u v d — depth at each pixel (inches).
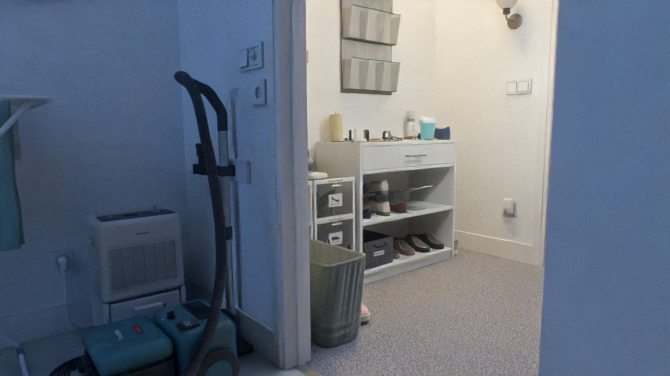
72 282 72.03
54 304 70.74
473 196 116.37
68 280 71.65
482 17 109.79
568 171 26.21
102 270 63.04
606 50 23.69
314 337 66.76
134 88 75.02
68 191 70.43
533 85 101.44
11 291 67.05
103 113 72.46
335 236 87.28
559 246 27.08
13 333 67.34
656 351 22.33
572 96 25.67
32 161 67.08
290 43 55.42
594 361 25.41
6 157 50.41
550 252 27.70
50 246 69.62
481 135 112.97
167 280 68.84
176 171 80.85
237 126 64.72
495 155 110.42
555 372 27.88
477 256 112.45
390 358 62.64
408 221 120.46
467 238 118.37
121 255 64.28
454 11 115.82
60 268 69.75
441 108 121.77
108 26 71.66
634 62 22.43
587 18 24.56
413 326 72.80
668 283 21.62
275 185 57.20
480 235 115.24
